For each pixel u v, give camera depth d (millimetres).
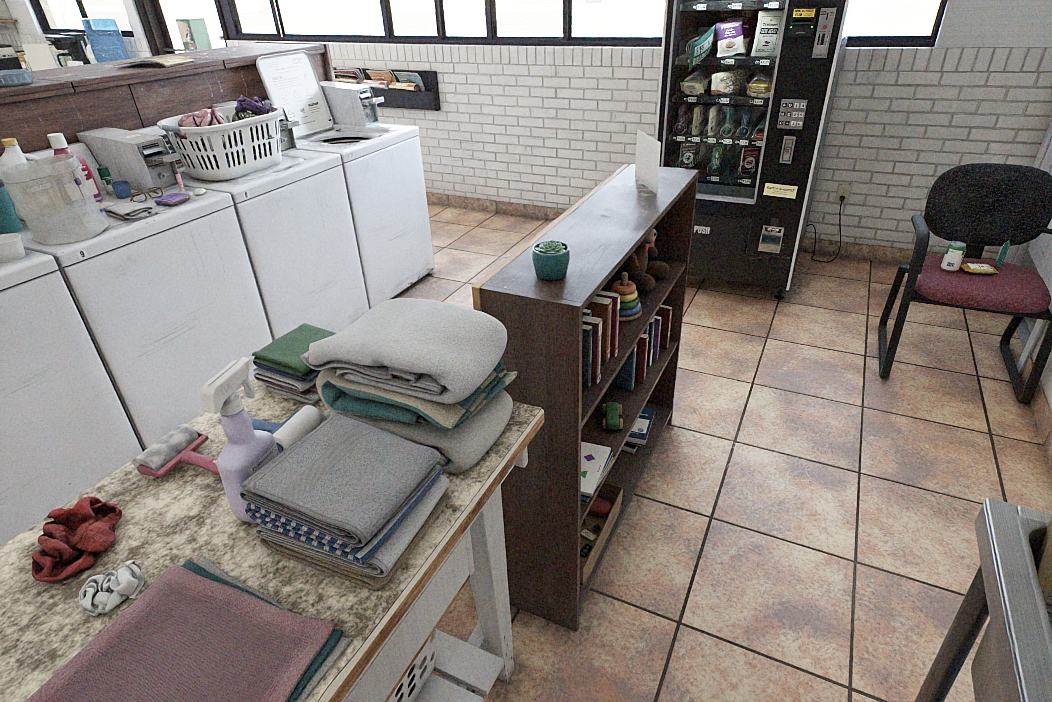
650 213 1730
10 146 2210
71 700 779
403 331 1092
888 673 1687
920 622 1811
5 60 6450
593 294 1333
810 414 2642
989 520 967
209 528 1029
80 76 2661
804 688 1658
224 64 3110
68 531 995
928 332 3180
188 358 2518
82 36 5970
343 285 3252
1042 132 3311
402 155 3478
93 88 2607
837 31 2720
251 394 995
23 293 1959
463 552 1181
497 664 1528
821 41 2761
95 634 872
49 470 2133
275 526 938
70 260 2057
